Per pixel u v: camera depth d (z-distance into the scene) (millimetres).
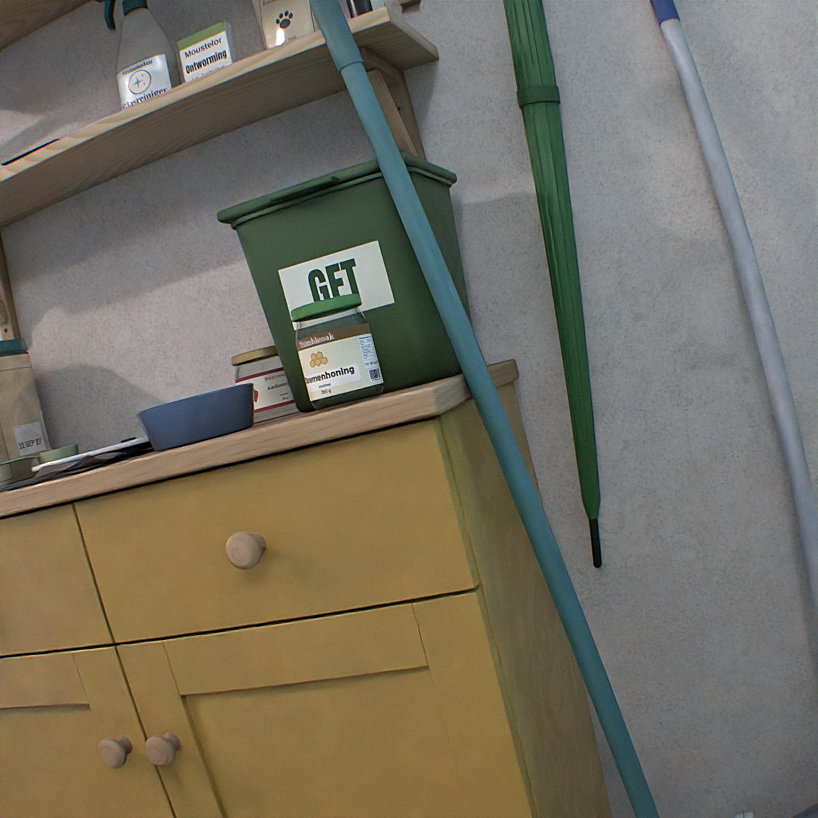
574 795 1021
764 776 1144
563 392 1157
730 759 1154
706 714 1156
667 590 1152
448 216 1071
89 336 1329
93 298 1319
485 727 861
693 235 1091
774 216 1061
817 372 1070
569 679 1108
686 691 1160
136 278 1296
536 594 1042
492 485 967
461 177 1157
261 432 868
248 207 982
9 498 961
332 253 974
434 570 854
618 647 1177
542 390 1163
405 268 960
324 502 875
